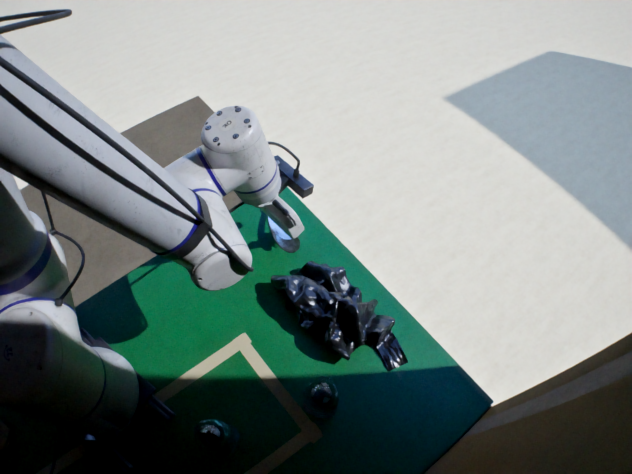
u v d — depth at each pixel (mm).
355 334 762
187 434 699
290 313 849
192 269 536
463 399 753
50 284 571
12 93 239
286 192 1034
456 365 793
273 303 861
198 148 634
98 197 355
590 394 680
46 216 1953
